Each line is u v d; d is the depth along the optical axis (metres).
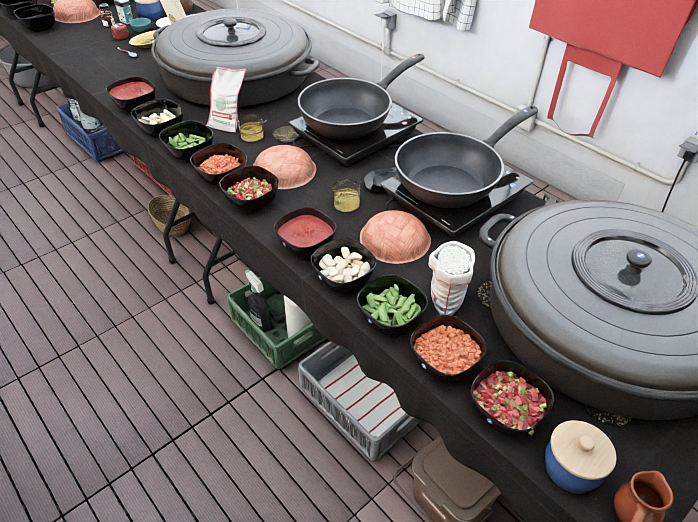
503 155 3.205
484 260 1.549
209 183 1.743
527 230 1.379
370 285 1.390
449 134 1.729
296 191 1.758
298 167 1.772
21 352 2.233
